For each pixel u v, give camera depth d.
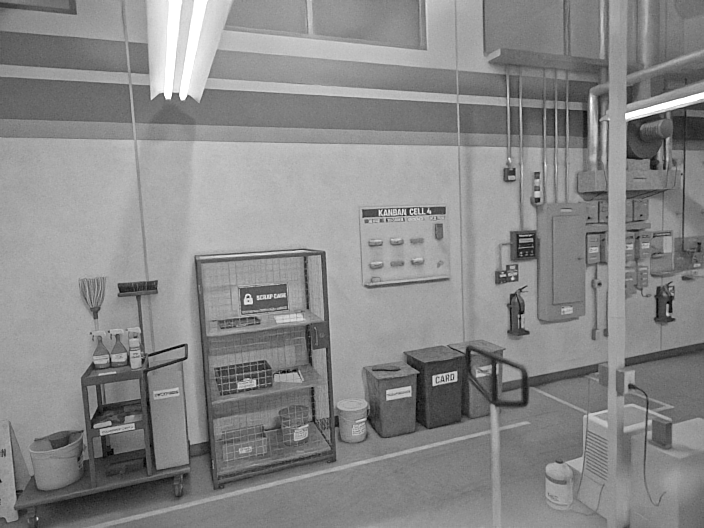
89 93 3.210
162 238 3.442
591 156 4.678
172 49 2.295
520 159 4.535
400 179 4.106
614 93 2.272
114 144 3.287
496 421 1.945
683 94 0.318
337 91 3.844
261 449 3.383
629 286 5.024
